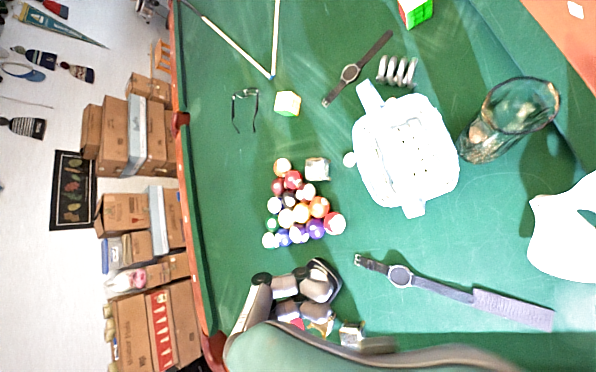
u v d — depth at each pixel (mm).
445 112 394
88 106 1578
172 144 2037
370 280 470
